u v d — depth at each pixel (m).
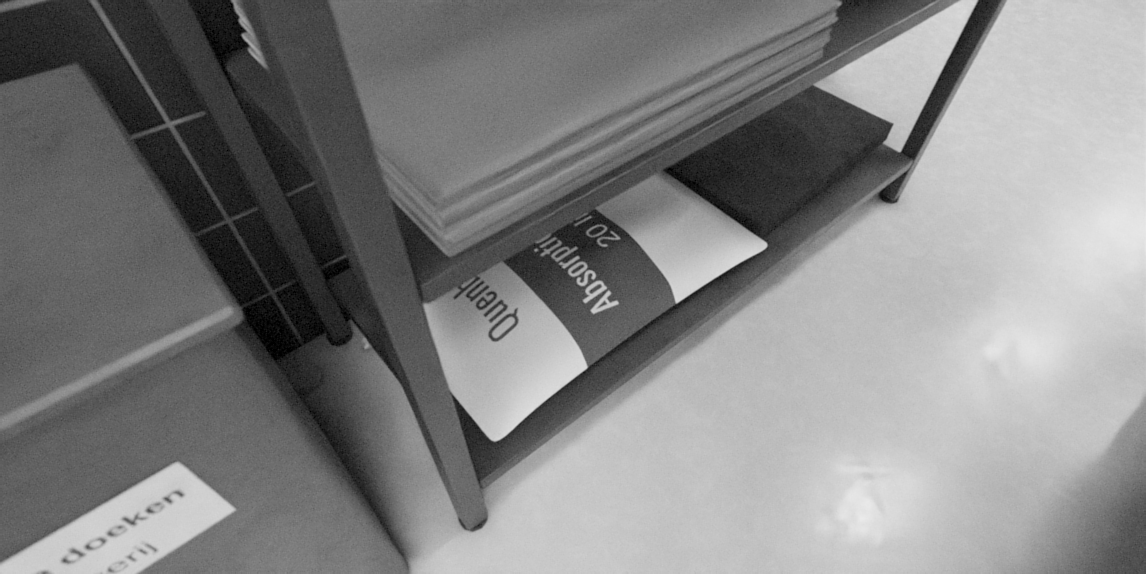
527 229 0.513
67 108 0.474
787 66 0.662
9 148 0.441
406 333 0.487
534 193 0.500
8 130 0.454
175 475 0.417
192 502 0.444
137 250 0.381
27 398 0.314
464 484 0.730
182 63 0.630
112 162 0.434
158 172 0.713
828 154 1.136
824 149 1.146
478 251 0.492
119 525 0.411
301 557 0.590
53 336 0.339
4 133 0.452
